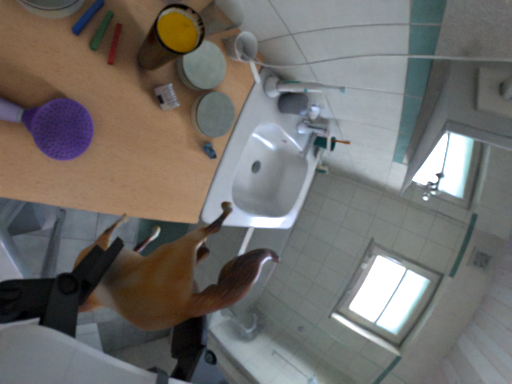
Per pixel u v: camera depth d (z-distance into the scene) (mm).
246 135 506
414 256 1083
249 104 471
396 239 1203
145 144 314
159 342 1599
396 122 446
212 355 84
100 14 159
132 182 319
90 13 143
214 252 1392
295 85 431
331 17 233
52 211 604
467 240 835
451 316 784
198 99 348
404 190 556
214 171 469
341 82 414
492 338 458
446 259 915
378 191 1364
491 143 136
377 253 1368
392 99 366
